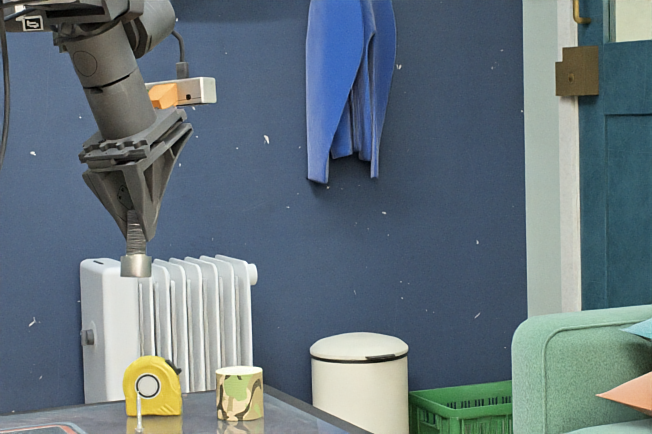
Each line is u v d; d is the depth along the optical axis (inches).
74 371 142.69
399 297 156.27
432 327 158.05
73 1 52.22
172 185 145.59
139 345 133.64
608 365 100.15
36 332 141.01
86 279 137.38
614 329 100.82
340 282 153.44
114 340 132.44
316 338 152.69
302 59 150.37
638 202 143.62
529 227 161.39
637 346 101.08
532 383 99.49
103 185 55.86
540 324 99.96
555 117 155.46
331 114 146.57
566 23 151.66
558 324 99.70
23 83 139.23
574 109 151.88
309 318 152.25
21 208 139.79
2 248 139.28
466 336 159.77
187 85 58.02
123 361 132.89
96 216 142.71
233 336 136.83
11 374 140.28
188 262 138.08
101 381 134.26
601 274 149.29
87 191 142.22
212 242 147.58
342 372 143.14
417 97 155.83
